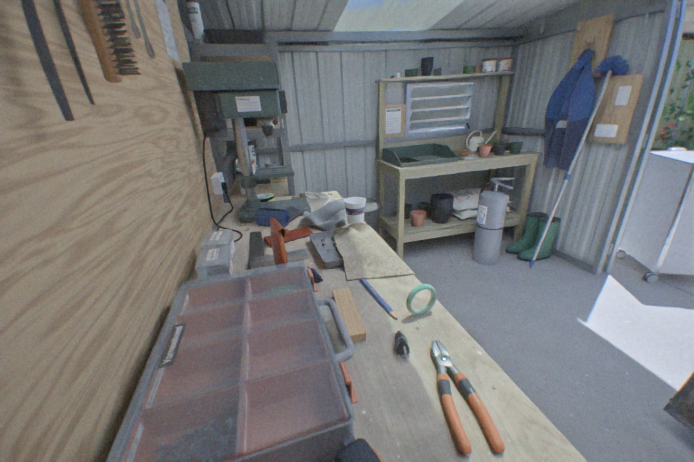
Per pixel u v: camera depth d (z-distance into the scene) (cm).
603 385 146.7
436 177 310.0
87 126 47.1
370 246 89.3
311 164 271.5
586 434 126.2
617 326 182.5
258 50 137.8
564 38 236.9
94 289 43.0
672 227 204.2
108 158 51.7
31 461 28.8
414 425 42.4
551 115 242.9
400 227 251.7
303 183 277.5
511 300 209.2
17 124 33.6
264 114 113.7
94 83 50.9
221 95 108.0
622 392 142.8
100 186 48.1
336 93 255.3
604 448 120.8
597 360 160.3
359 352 54.9
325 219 115.9
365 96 262.1
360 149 278.3
